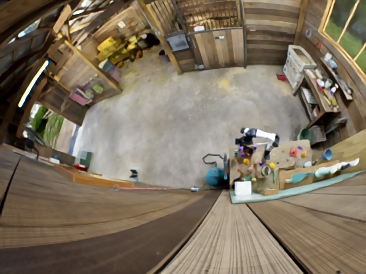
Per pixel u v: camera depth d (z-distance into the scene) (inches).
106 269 2.52
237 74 112.85
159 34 84.65
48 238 2.29
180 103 120.83
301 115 77.79
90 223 6.76
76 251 2.73
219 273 3.26
